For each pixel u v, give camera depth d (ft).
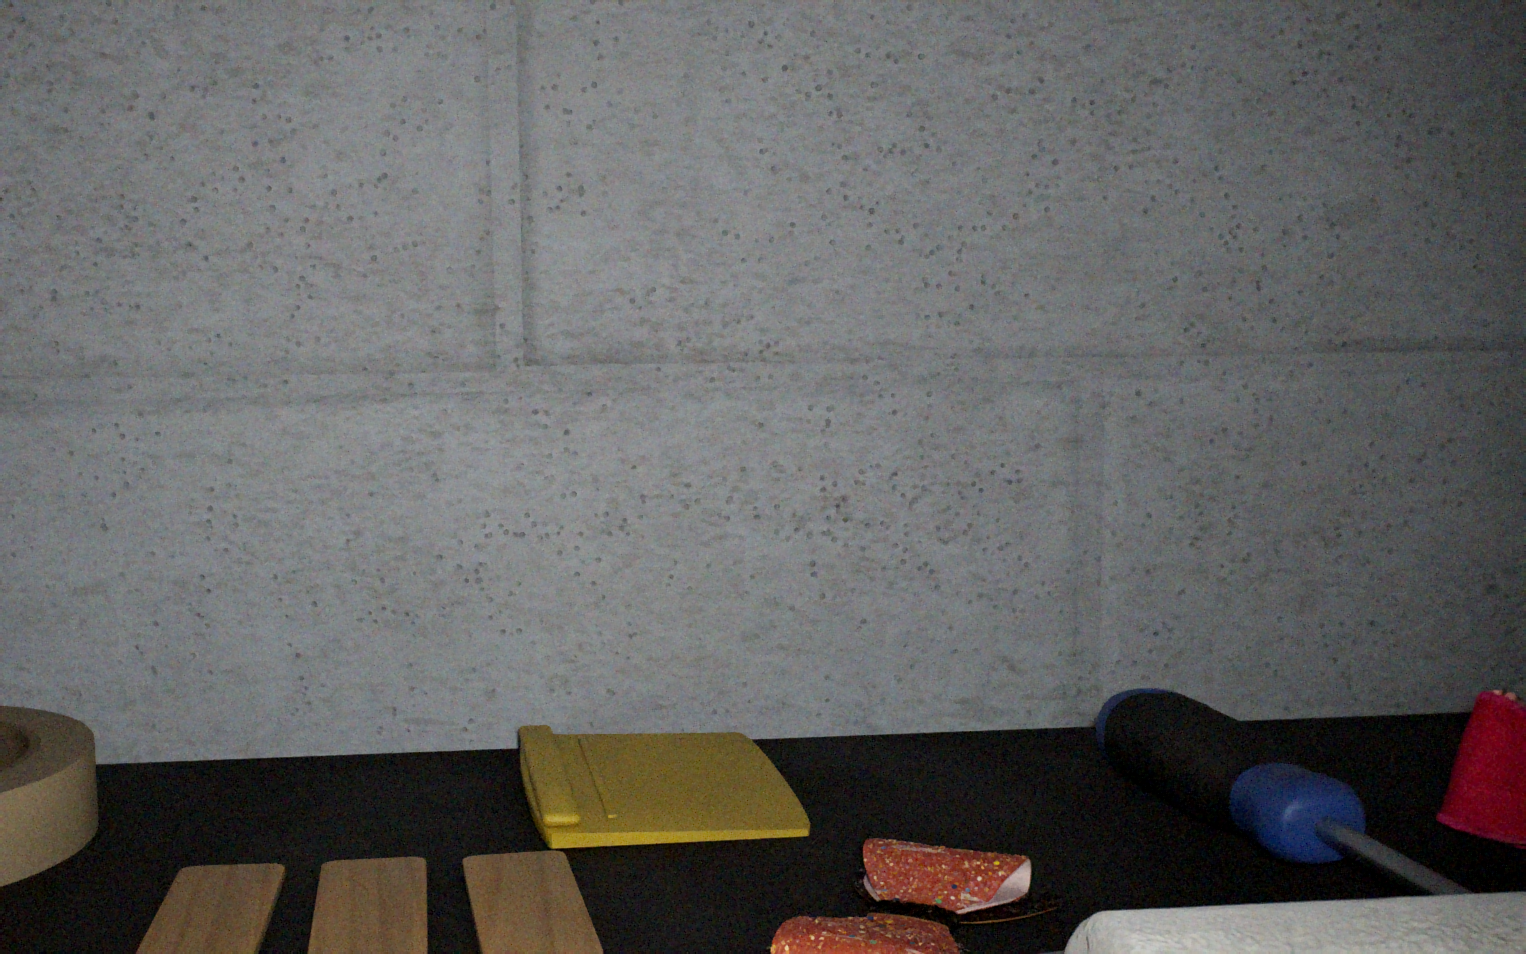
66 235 1.928
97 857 1.629
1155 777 1.683
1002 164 2.002
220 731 2.009
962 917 1.404
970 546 2.056
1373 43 2.021
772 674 2.056
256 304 1.955
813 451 2.026
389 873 1.545
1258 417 2.065
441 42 1.937
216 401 1.969
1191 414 2.058
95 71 1.910
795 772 1.853
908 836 1.653
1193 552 2.079
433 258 1.965
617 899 1.508
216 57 1.919
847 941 1.305
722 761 1.858
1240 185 2.028
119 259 1.936
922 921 1.381
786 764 1.881
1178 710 1.728
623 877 1.559
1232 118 2.018
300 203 1.945
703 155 1.973
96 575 1.975
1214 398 2.058
